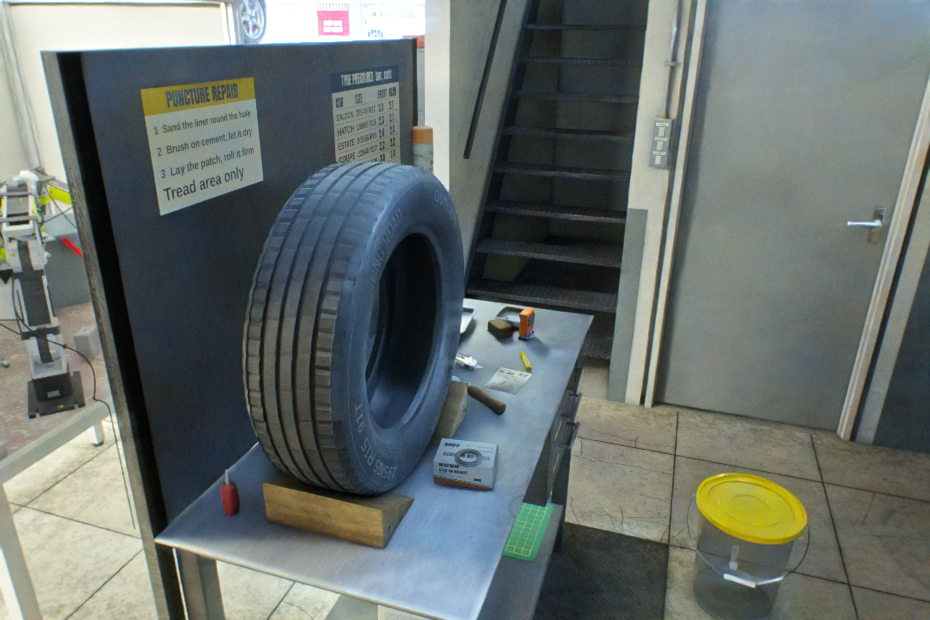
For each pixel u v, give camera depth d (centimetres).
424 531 125.6
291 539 123.2
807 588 233.5
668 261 313.0
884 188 281.1
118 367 109.6
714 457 303.9
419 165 203.0
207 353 130.4
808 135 282.7
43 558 241.3
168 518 125.8
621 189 585.3
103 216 102.6
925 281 283.7
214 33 219.5
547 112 546.1
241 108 130.2
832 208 289.8
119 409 113.1
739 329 320.6
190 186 119.6
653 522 263.5
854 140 278.3
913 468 298.4
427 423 143.9
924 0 254.8
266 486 124.7
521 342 201.0
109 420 324.7
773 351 319.4
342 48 164.0
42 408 175.2
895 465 300.3
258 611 221.0
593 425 326.8
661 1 277.0
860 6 261.6
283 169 146.7
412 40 202.8
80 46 237.4
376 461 118.5
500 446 151.3
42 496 272.5
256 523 127.0
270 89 138.5
